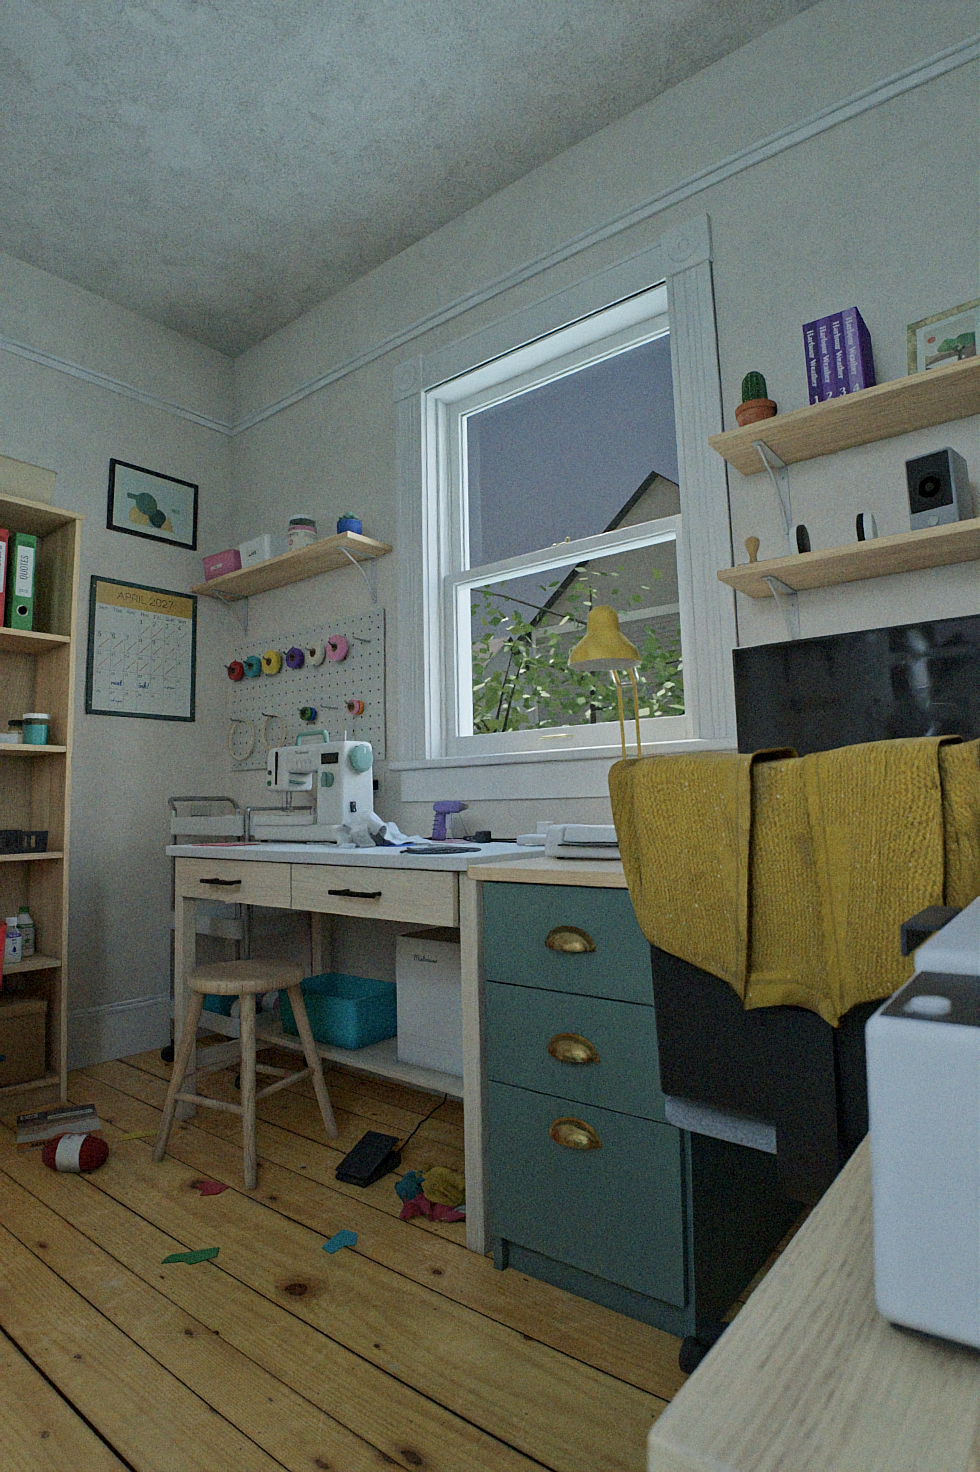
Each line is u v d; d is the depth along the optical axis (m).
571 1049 1.299
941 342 1.535
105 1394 1.086
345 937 2.623
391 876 1.650
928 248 1.622
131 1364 1.153
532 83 2.035
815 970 0.833
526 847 1.784
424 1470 0.955
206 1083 2.426
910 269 1.643
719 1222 1.259
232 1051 2.275
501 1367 1.148
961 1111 0.341
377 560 2.652
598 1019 1.296
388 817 2.533
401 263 2.687
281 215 2.498
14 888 2.454
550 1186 1.330
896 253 1.663
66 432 2.733
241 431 3.233
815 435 1.641
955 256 1.587
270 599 3.023
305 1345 1.203
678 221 2.011
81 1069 2.556
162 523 2.991
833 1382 0.327
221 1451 0.985
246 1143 1.760
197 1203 1.666
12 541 2.329
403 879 1.628
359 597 2.696
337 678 2.705
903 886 0.759
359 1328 1.246
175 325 3.067
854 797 0.796
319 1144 1.971
